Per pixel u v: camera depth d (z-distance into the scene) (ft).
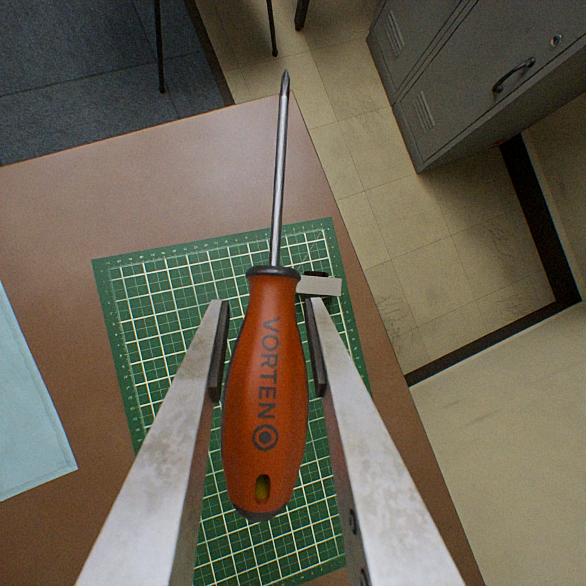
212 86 3.649
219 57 3.678
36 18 3.331
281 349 0.277
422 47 3.244
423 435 1.334
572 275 4.094
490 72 2.701
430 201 4.119
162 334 1.147
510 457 2.047
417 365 3.987
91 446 1.097
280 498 0.271
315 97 3.881
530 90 2.532
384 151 4.025
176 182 1.188
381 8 3.556
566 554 1.396
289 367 0.276
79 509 1.082
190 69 3.610
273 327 0.281
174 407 0.205
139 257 1.144
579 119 3.408
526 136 3.982
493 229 4.282
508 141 4.200
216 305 0.299
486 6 2.535
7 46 3.268
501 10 2.446
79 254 1.116
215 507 1.157
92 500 1.091
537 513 1.624
